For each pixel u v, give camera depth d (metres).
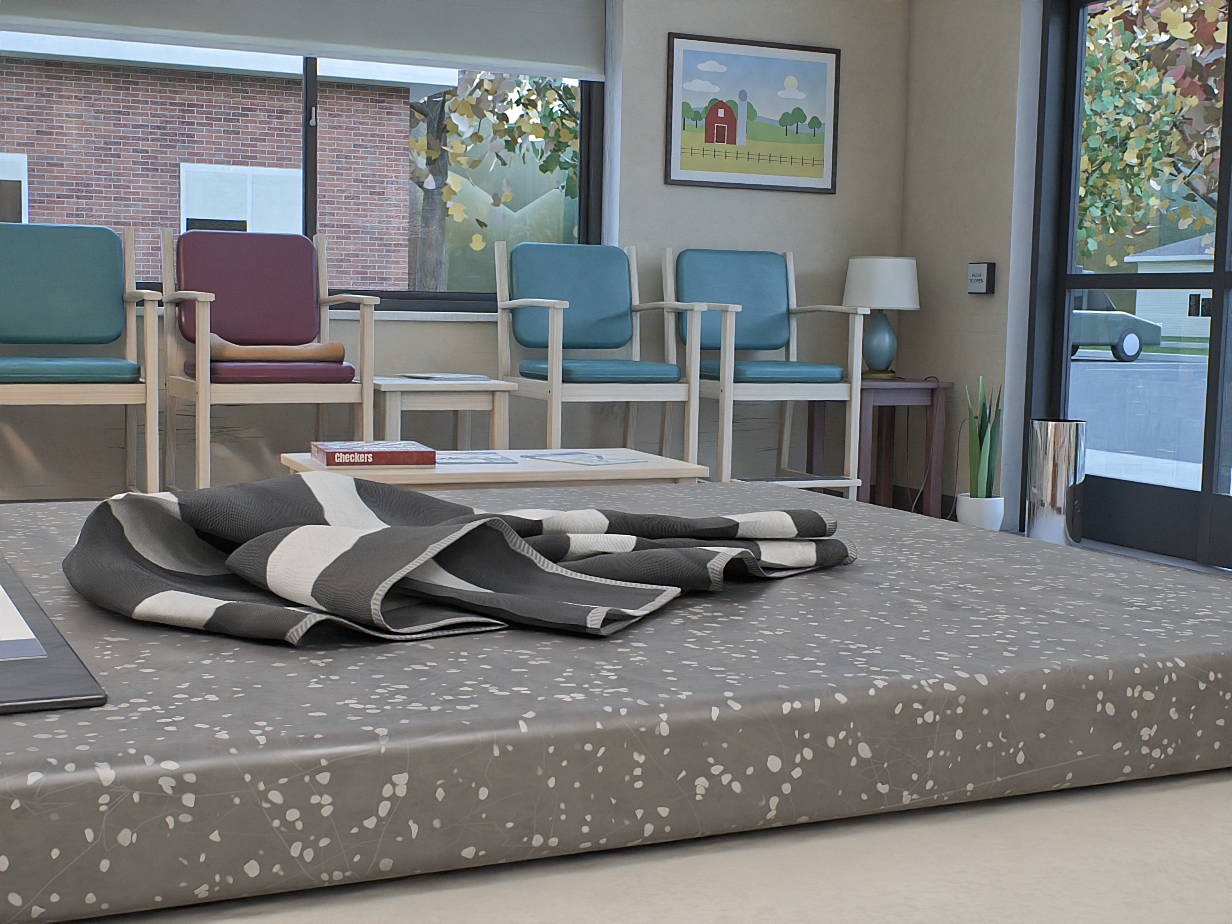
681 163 6.518
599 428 6.496
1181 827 0.386
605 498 0.726
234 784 0.314
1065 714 0.399
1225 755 0.423
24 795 0.298
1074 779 0.403
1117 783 0.422
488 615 0.449
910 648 0.417
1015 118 6.288
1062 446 5.751
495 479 3.950
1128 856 0.365
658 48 6.442
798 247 6.796
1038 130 6.257
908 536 0.624
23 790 0.298
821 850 0.364
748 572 0.508
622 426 6.537
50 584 0.482
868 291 6.561
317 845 0.322
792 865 0.354
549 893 0.334
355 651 0.399
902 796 0.381
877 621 0.452
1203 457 5.569
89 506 0.661
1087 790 0.415
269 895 0.330
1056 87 6.230
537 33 6.338
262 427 5.932
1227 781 0.426
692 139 6.528
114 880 0.306
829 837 0.374
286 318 5.726
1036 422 5.801
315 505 0.477
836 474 6.984
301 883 0.322
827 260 6.861
